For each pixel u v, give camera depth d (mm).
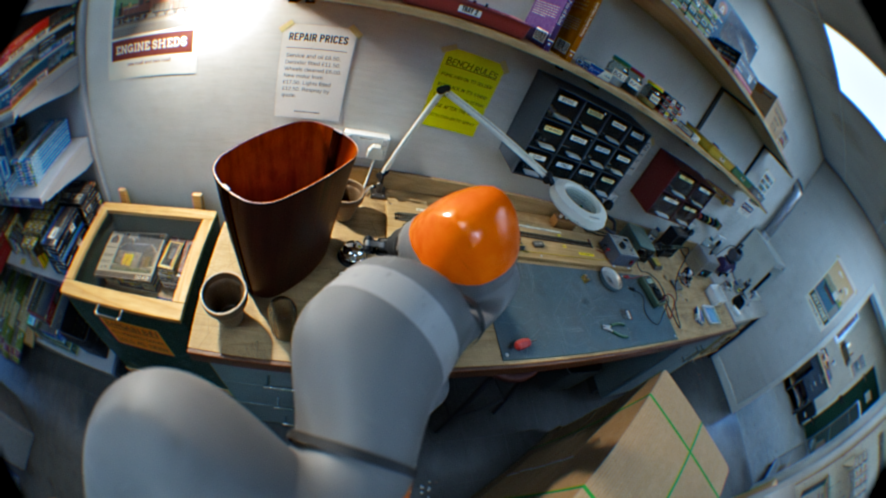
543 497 756
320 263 844
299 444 196
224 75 704
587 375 1656
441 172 1146
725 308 1544
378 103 907
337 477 163
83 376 776
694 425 889
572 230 1361
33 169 321
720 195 1390
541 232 1245
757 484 1438
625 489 667
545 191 1286
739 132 1106
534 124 896
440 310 262
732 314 1541
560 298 1059
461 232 361
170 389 120
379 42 759
